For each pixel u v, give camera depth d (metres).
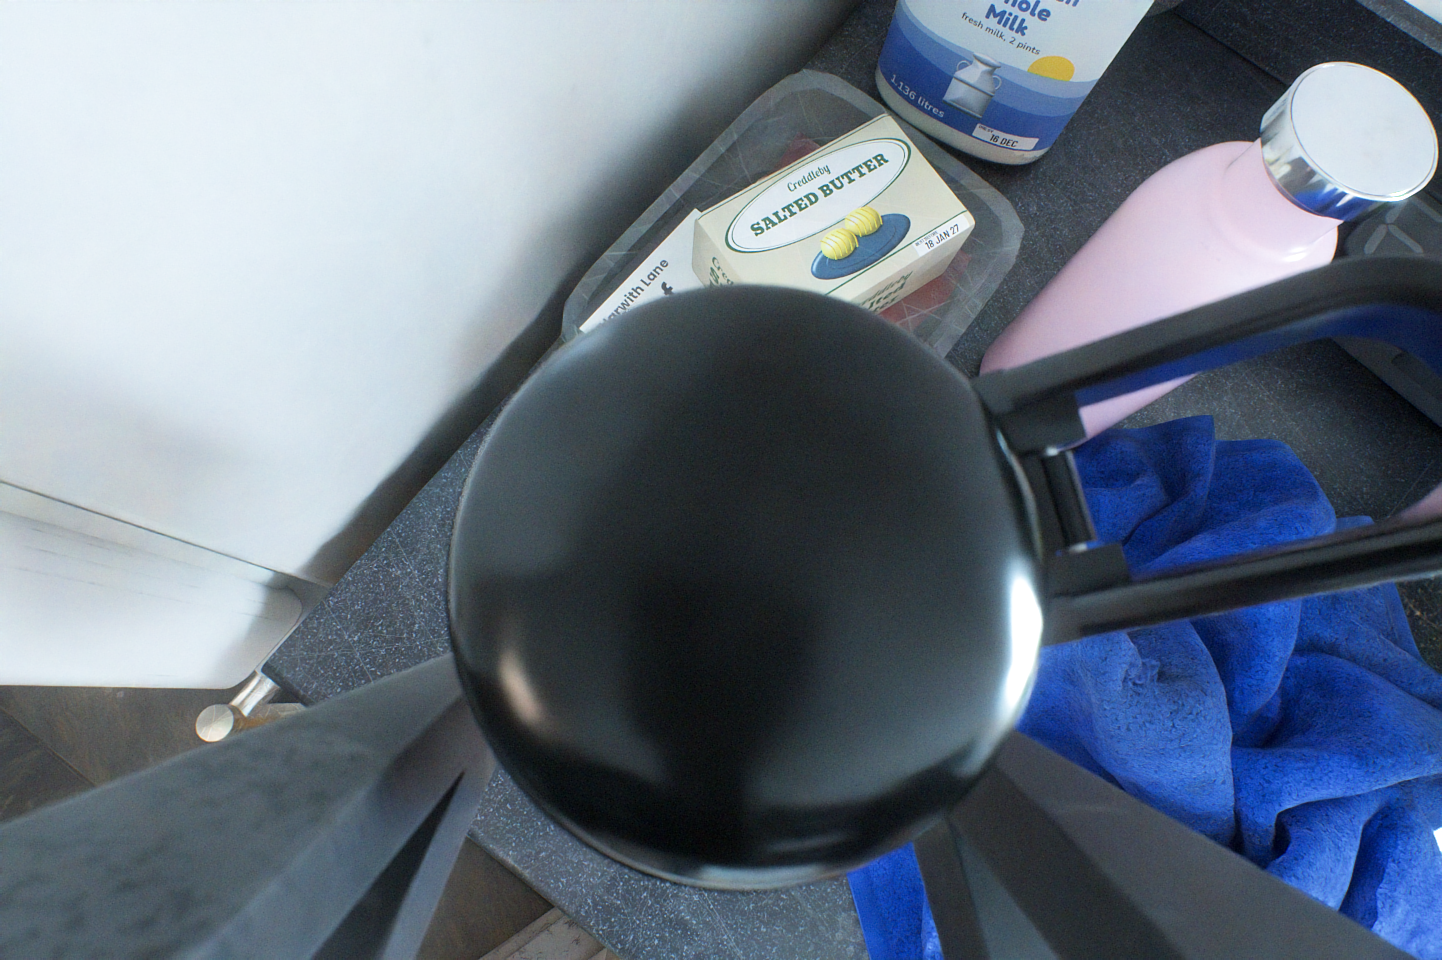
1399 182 0.212
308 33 0.190
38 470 0.202
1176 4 0.471
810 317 0.059
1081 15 0.334
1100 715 0.300
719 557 0.054
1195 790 0.301
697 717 0.052
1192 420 0.372
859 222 0.306
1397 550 0.050
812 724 0.052
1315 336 0.060
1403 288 0.051
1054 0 0.332
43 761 1.102
